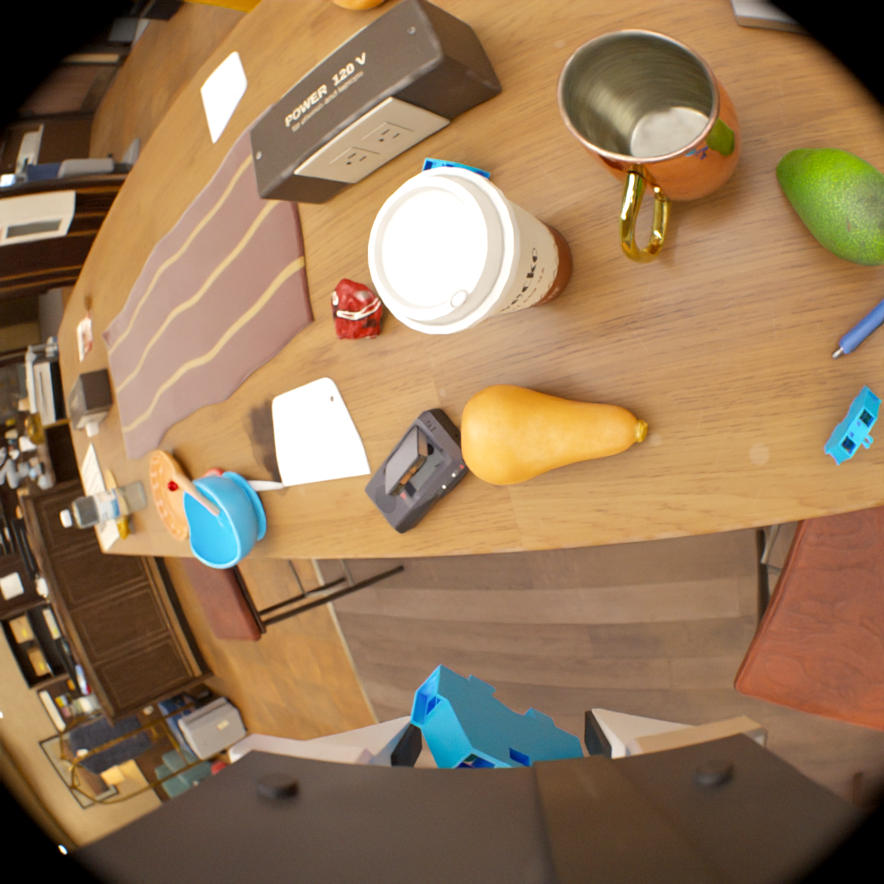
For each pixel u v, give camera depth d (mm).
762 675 541
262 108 477
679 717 1320
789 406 263
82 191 2328
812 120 194
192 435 716
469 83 294
